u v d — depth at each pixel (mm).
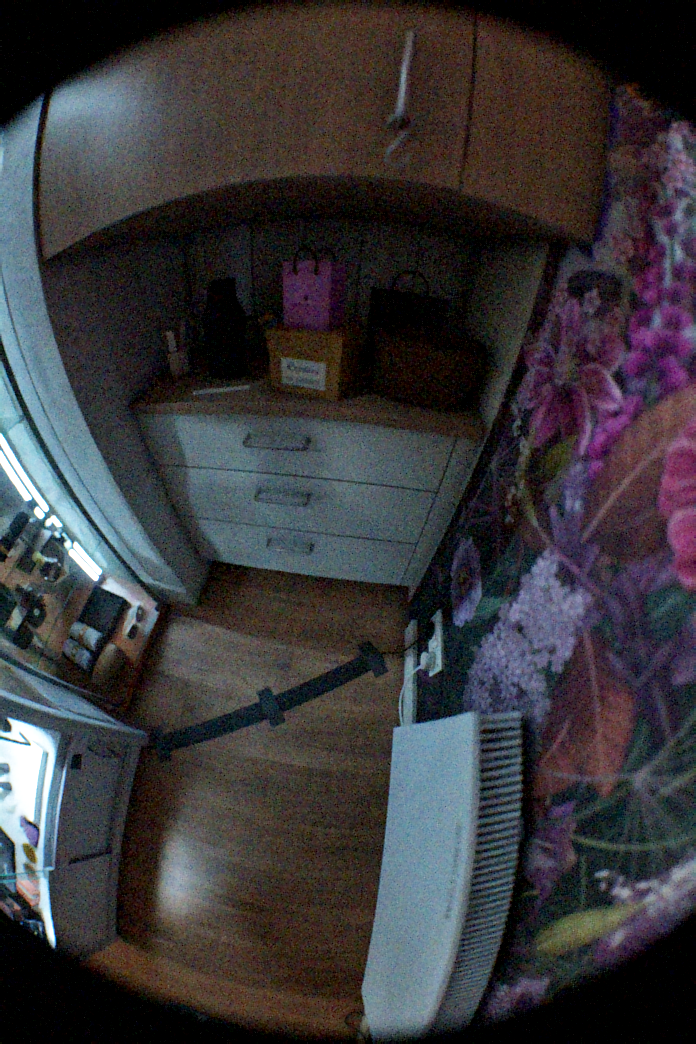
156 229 308
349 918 322
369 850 506
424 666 634
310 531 820
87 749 397
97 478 530
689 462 120
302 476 675
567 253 218
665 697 107
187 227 383
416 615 922
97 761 416
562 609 266
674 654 113
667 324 115
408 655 877
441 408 539
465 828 178
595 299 197
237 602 1009
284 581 1083
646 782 84
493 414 500
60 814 207
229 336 506
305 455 625
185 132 98
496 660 386
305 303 431
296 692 825
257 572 1097
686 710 83
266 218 450
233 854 450
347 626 990
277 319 646
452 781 245
